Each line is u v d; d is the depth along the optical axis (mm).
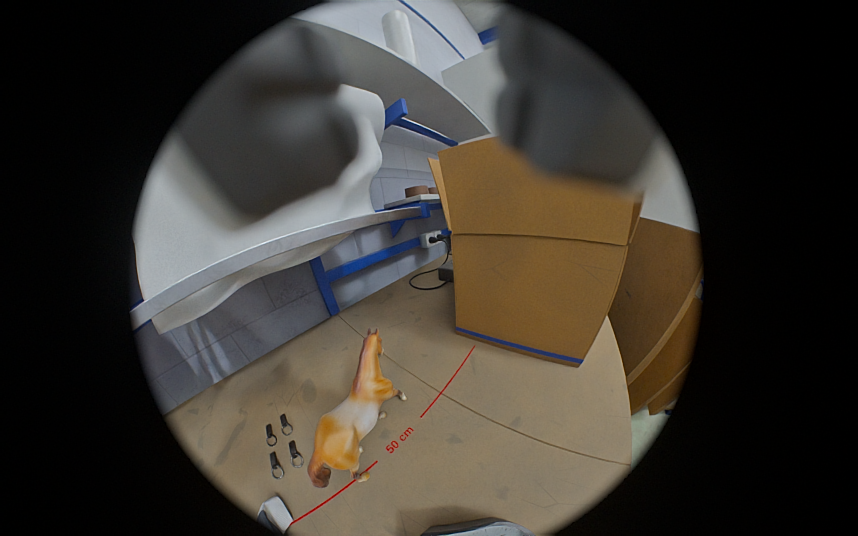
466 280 313
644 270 315
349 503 88
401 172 768
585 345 188
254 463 98
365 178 301
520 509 57
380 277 791
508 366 271
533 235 200
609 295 145
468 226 261
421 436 185
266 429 163
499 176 189
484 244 261
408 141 754
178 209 75
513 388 226
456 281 330
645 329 251
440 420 206
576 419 130
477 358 310
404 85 376
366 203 349
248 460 98
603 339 228
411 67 284
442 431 188
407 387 276
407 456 157
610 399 121
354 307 600
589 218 135
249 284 373
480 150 184
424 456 155
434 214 1031
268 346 430
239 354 343
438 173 276
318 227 224
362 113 258
